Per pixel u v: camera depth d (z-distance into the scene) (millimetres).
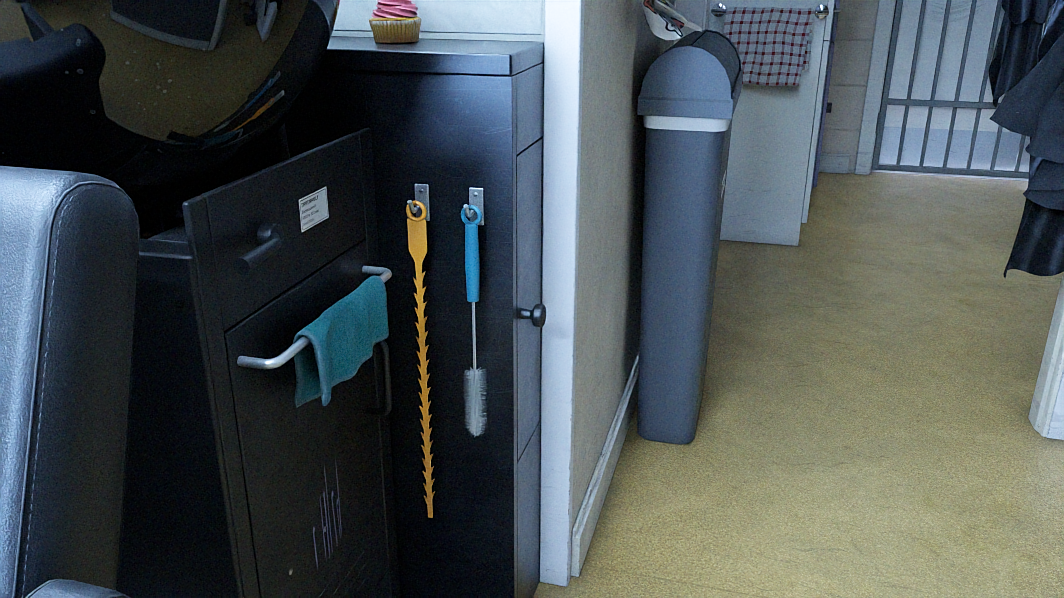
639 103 1538
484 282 1080
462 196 1047
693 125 1533
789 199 2995
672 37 1383
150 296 759
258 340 848
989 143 3942
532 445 1261
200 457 810
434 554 1258
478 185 1037
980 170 3920
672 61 1497
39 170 532
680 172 1576
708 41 1622
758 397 1995
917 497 1626
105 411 550
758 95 2902
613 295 1566
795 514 1576
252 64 710
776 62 2784
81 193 521
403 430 1194
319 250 949
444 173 1043
